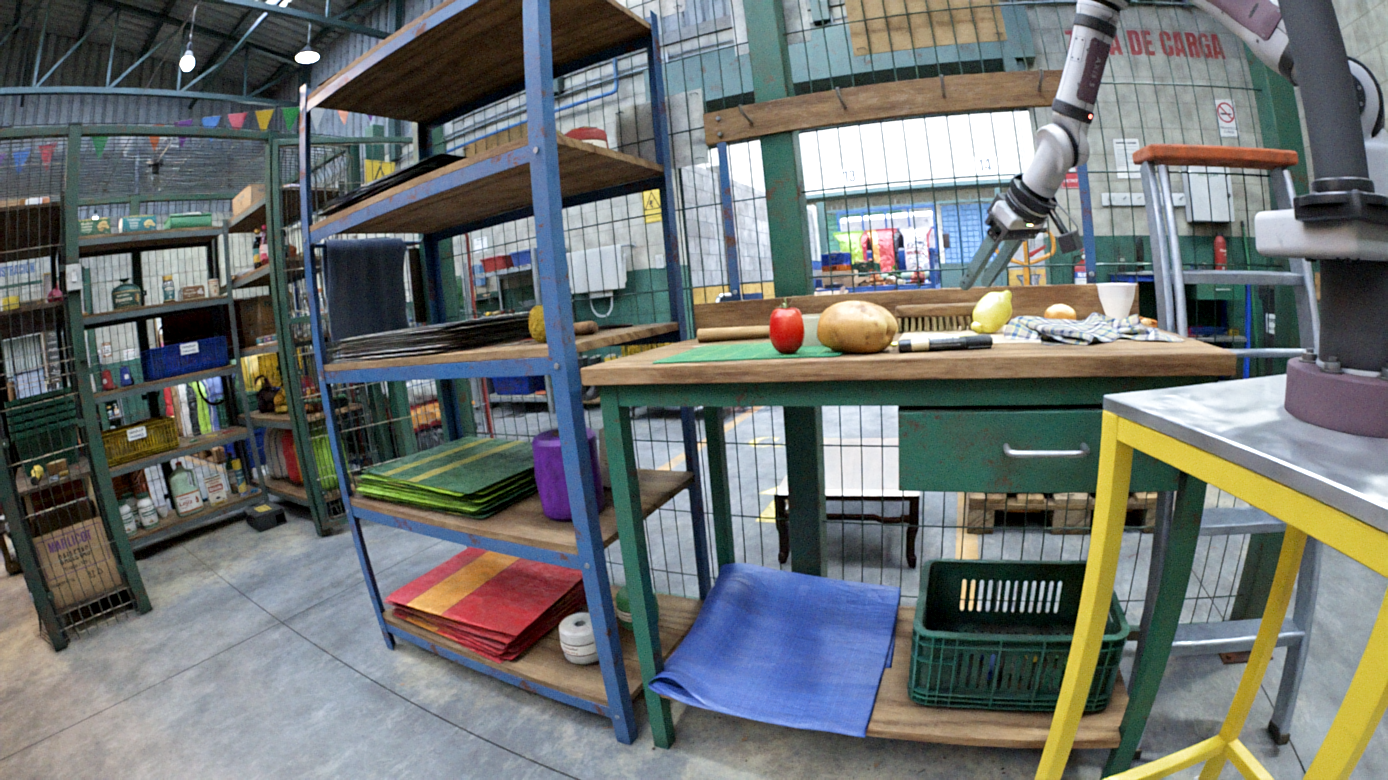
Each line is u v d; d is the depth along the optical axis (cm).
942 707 89.8
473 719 120.3
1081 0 46.8
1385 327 24.5
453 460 148.4
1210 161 78.1
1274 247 31.5
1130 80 303.2
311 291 131.1
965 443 73.2
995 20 99.4
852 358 77.7
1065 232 61.3
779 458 317.7
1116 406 49.0
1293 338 80.0
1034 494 186.5
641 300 508.9
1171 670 98.3
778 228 127.4
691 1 441.5
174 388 479.0
